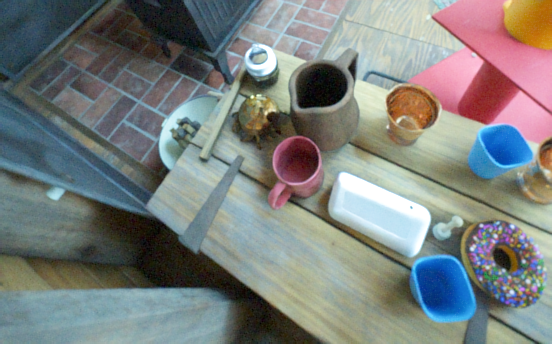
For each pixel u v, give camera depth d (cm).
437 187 54.0
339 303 46.9
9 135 57.1
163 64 150.4
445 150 57.5
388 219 47.4
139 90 143.3
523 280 41.8
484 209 51.0
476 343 41.9
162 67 149.4
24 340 20.5
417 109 57.7
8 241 59.0
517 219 50.2
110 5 186.4
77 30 177.3
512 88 87.0
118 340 29.8
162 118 132.1
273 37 149.2
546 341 41.1
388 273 48.1
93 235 77.1
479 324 43.0
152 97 139.6
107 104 141.3
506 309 43.6
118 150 126.3
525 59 70.5
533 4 68.0
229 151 64.2
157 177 116.8
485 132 50.5
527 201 50.7
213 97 105.0
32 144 62.5
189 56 151.1
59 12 163.4
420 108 56.8
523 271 42.6
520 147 48.3
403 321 44.5
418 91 54.4
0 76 158.2
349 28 145.5
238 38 152.7
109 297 30.9
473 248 44.7
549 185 44.0
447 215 51.3
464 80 119.1
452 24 79.6
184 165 64.0
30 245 63.2
